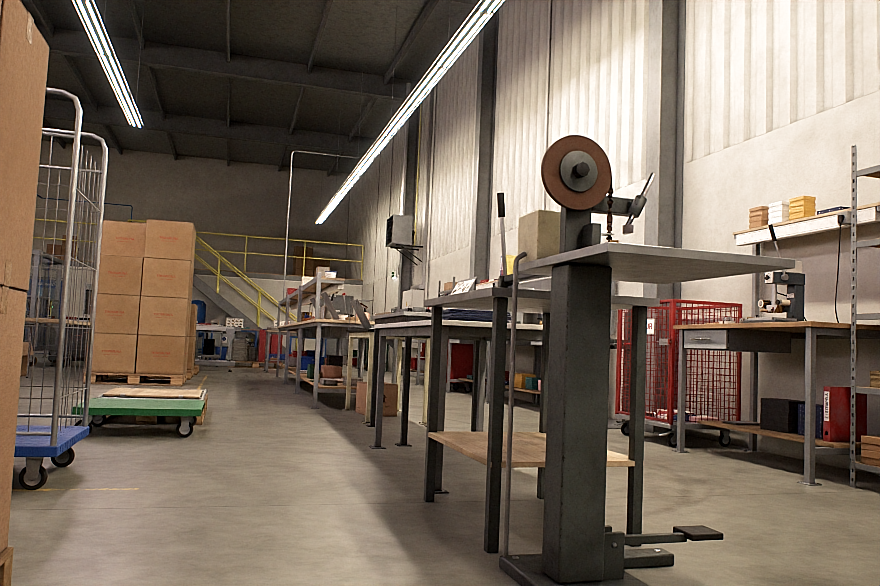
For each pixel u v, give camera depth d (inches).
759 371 211.77
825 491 147.69
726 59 235.79
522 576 80.32
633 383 101.51
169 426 208.39
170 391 234.89
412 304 582.90
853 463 153.19
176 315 379.12
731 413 222.41
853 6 187.91
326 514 110.72
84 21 304.41
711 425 197.92
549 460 80.92
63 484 123.44
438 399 124.28
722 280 230.41
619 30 304.50
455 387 444.52
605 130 311.15
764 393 209.22
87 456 152.21
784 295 185.66
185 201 945.93
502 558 86.39
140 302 374.52
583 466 78.48
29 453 115.47
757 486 150.55
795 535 109.37
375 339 232.70
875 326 161.12
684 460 184.22
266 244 973.11
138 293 374.54
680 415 200.76
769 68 216.21
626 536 81.71
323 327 361.09
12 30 63.18
